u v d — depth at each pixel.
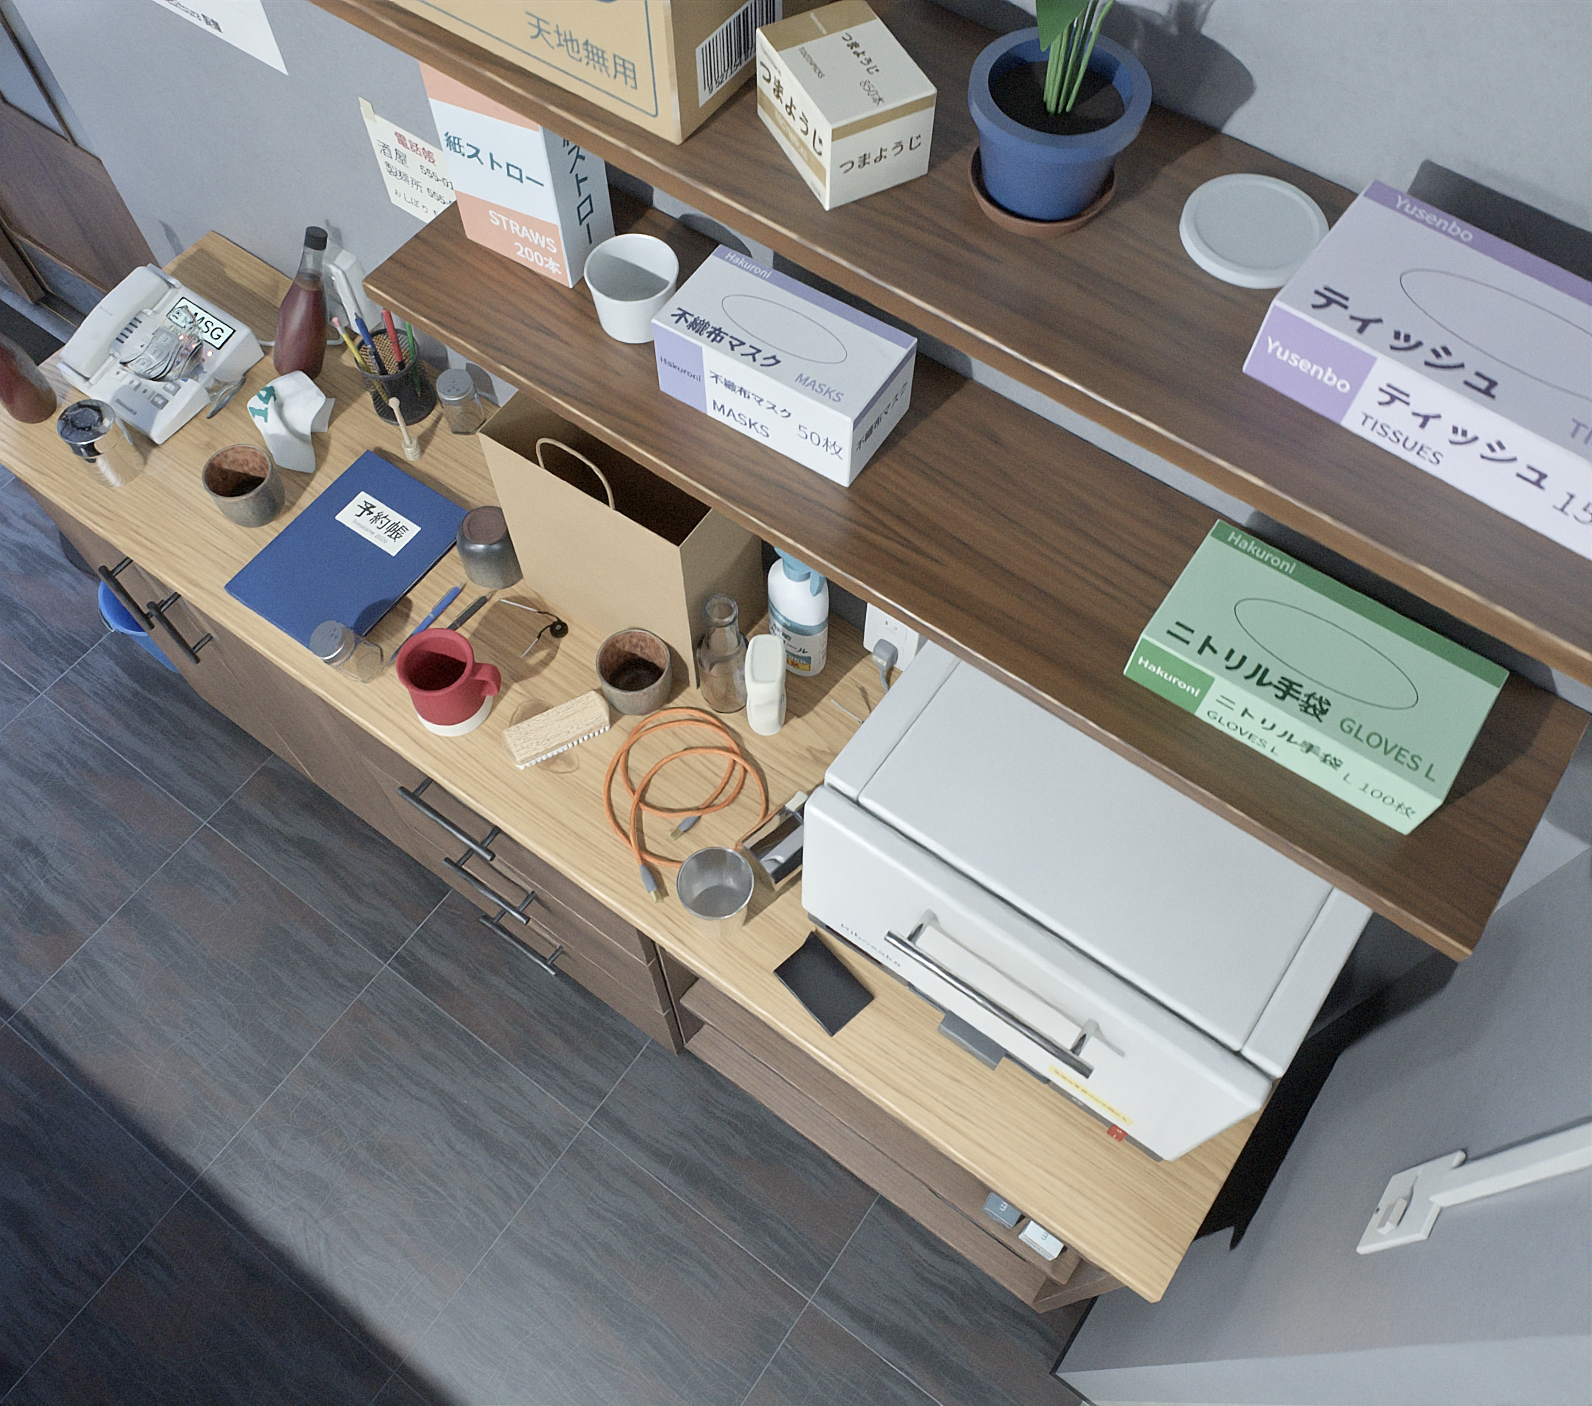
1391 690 0.945
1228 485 0.724
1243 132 0.823
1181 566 1.064
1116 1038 1.101
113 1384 2.012
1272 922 1.095
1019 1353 2.030
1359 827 0.962
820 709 1.578
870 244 0.786
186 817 2.432
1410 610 1.041
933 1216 2.045
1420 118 0.751
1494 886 0.941
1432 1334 0.828
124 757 2.487
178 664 2.321
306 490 1.723
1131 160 0.818
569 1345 2.036
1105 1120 1.330
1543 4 0.670
